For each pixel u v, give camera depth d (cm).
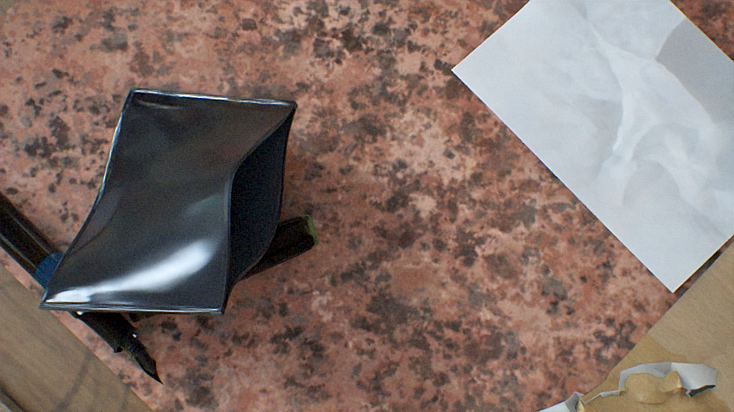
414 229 57.9
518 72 59.7
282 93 59.6
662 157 58.6
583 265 57.4
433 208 58.1
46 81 59.8
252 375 56.2
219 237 52.5
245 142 54.5
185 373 56.3
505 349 56.5
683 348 55.9
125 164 57.5
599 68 59.7
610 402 55.3
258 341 56.6
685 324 56.3
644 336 56.2
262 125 55.4
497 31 60.3
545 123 59.1
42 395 56.3
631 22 60.4
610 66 59.7
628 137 58.9
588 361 56.3
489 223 58.0
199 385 56.1
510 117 59.2
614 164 58.6
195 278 52.7
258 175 56.2
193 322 56.8
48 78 59.8
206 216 53.1
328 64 60.0
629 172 58.5
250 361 56.4
